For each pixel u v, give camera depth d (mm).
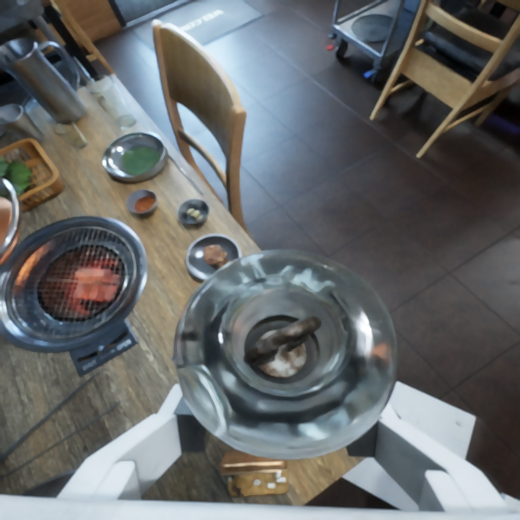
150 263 551
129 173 634
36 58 583
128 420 449
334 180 1440
